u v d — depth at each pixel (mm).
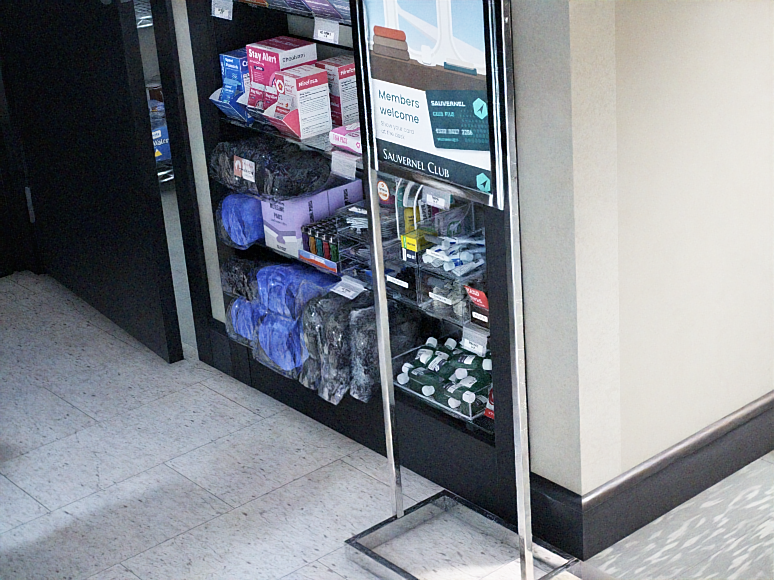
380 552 3225
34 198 4727
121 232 4169
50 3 4134
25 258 4894
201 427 3811
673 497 3284
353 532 3306
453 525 3302
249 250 3868
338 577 3150
